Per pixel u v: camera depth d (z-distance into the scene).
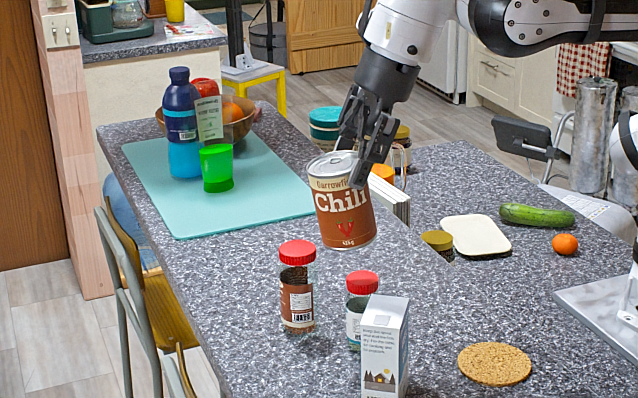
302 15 6.228
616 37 1.072
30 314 3.584
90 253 3.592
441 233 1.815
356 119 1.175
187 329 2.032
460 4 1.095
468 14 1.064
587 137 3.671
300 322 1.325
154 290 2.195
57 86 3.304
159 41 3.725
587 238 2.023
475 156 2.481
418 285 1.466
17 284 3.806
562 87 4.493
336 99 5.867
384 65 1.110
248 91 6.085
